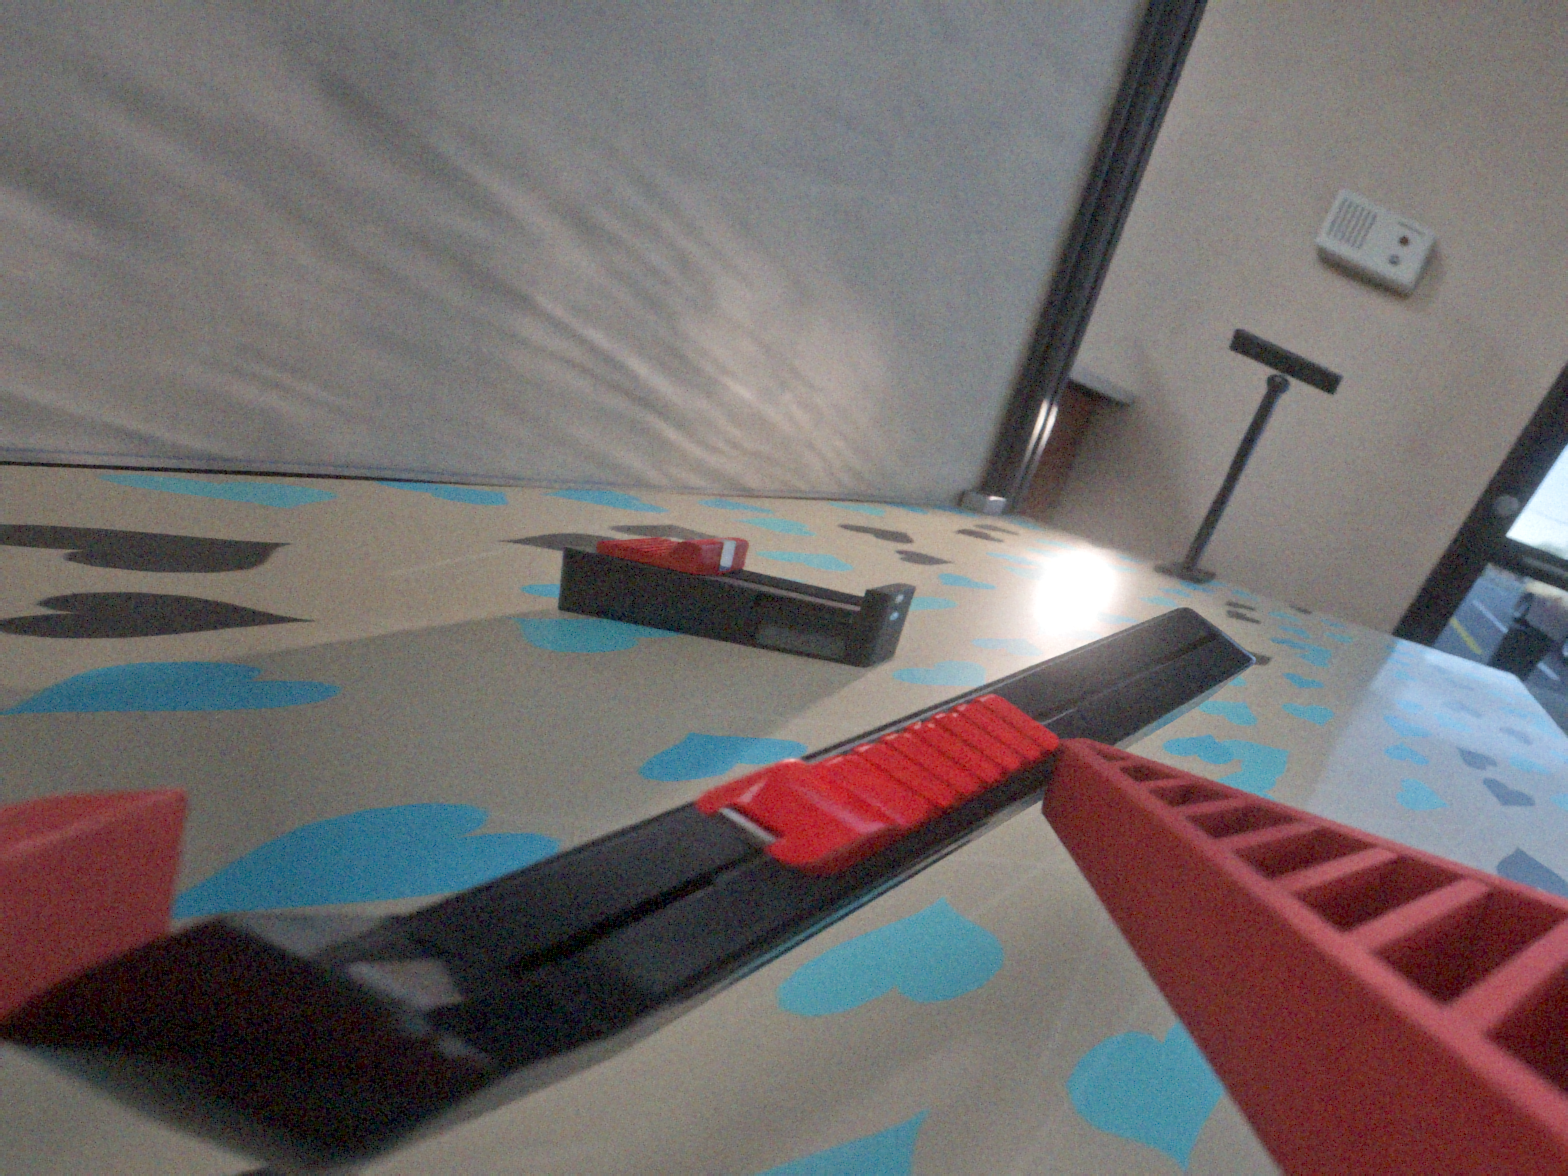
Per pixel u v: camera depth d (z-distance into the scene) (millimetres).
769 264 349
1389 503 1095
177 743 129
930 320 471
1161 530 1086
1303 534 1107
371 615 184
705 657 223
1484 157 897
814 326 392
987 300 510
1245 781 277
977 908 160
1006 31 403
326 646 167
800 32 307
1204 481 1057
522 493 297
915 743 75
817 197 353
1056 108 470
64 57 169
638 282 302
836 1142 104
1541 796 399
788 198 340
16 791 111
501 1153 90
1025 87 438
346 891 114
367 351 243
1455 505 1104
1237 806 71
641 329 313
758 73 300
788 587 244
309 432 241
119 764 121
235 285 211
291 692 149
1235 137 867
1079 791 80
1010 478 632
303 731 141
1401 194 908
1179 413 1010
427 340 254
